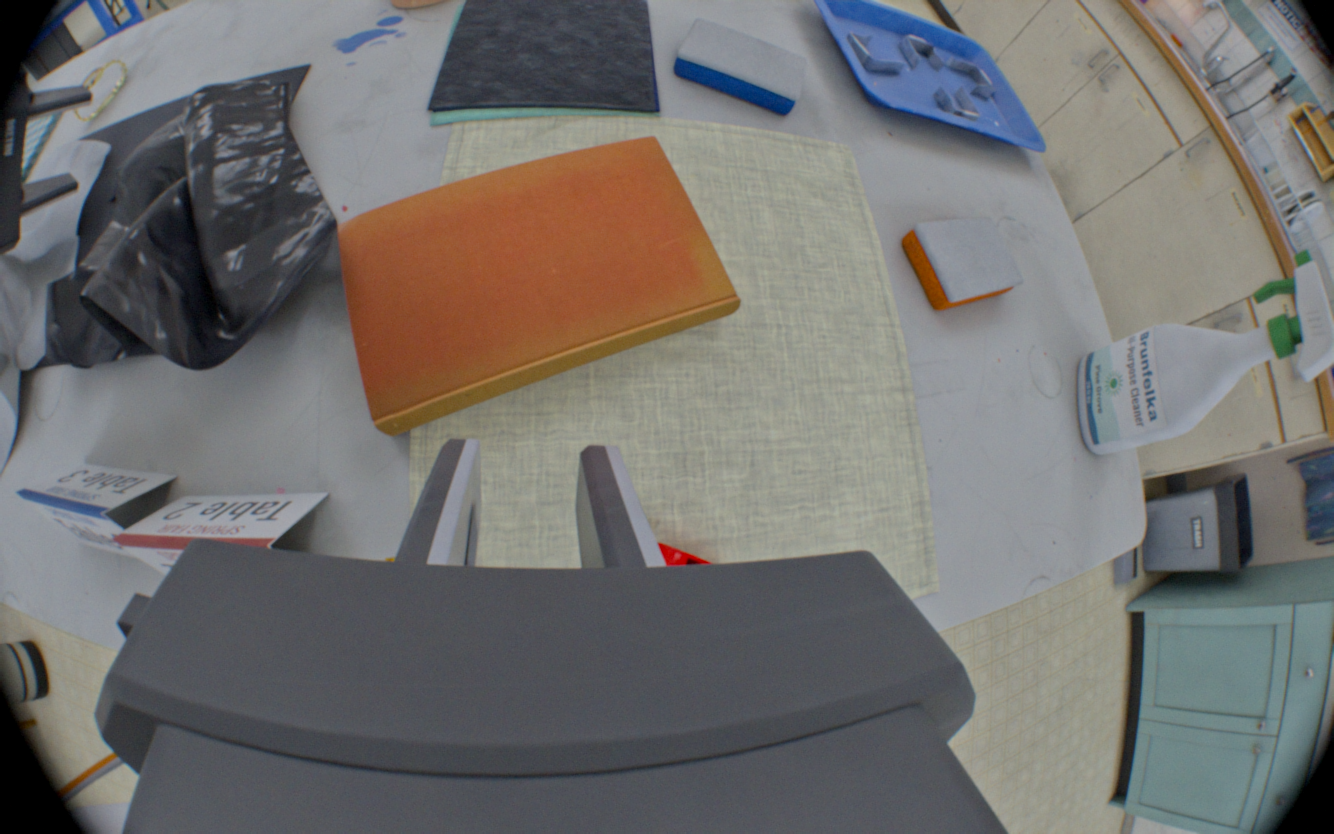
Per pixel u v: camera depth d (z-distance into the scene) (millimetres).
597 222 283
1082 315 418
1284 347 175
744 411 301
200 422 221
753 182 351
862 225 365
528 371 254
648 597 51
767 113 379
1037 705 1064
